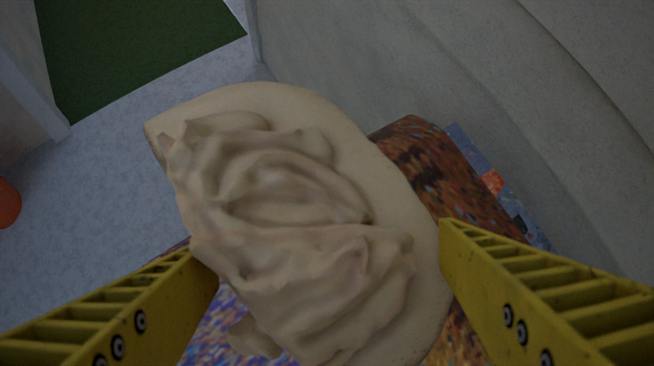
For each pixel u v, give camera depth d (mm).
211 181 119
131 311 73
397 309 110
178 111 156
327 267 105
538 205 565
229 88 162
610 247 451
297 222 121
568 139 451
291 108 154
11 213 1228
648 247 396
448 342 409
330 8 843
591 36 348
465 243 98
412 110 765
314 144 141
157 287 86
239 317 416
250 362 399
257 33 1372
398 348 119
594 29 341
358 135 150
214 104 155
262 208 123
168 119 154
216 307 418
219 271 106
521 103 494
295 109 154
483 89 564
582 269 71
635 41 307
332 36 892
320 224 122
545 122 473
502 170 604
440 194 473
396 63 718
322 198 130
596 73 363
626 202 406
